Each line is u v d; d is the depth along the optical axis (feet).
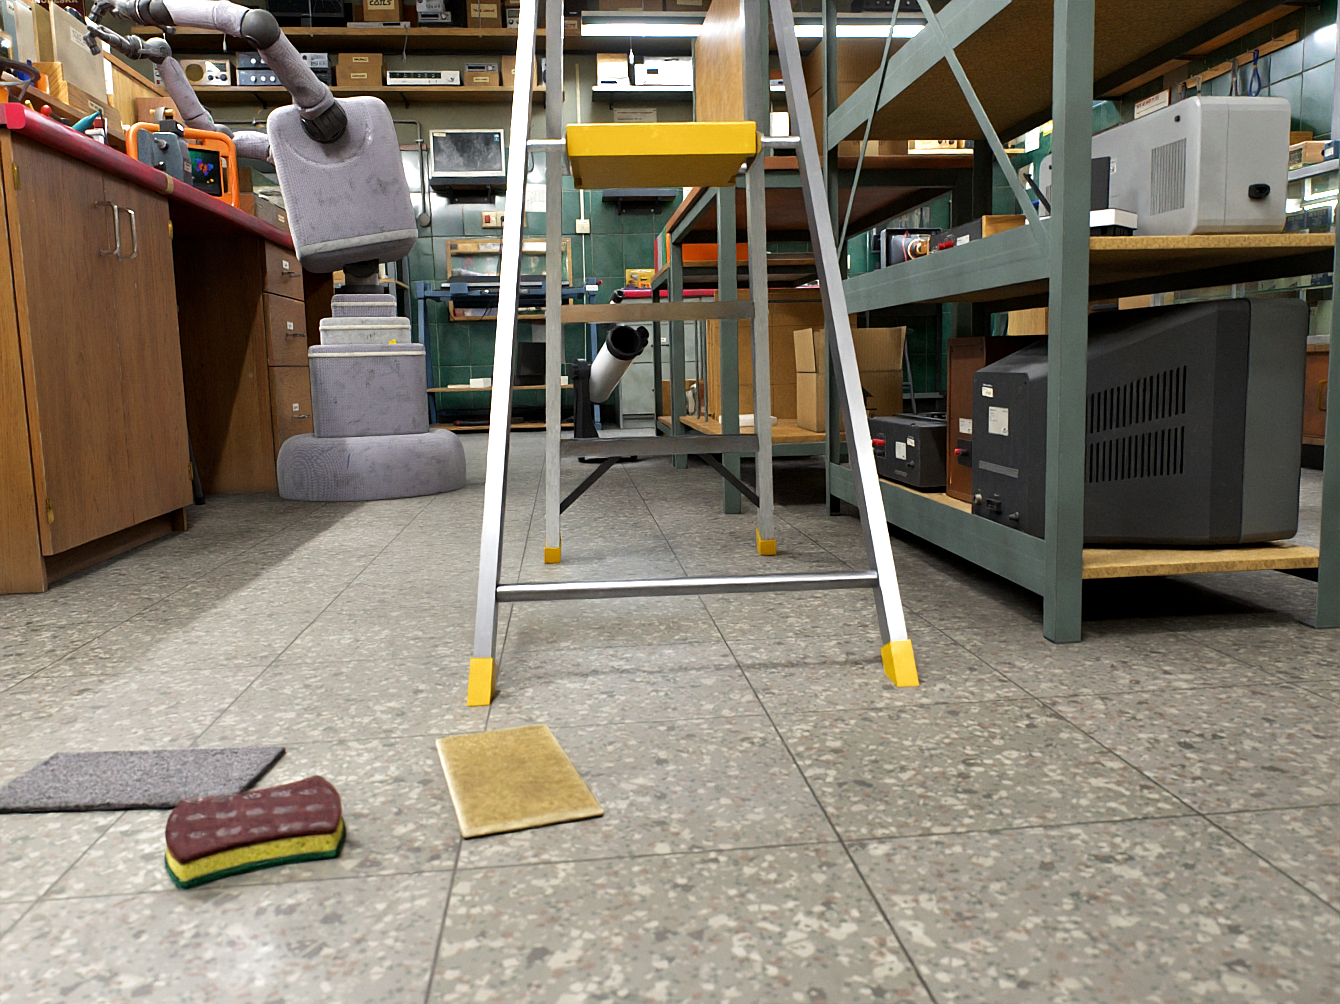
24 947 2.279
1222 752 3.199
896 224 21.995
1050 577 4.454
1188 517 4.658
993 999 2.005
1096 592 5.368
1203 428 4.598
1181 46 5.530
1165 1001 1.985
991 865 2.531
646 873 2.536
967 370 6.328
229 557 7.070
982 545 5.199
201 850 2.534
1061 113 4.199
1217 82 15.463
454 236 21.363
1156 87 17.035
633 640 4.675
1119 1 4.963
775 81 20.803
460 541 7.473
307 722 3.696
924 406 22.814
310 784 2.921
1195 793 2.910
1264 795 2.885
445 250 21.372
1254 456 4.610
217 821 2.697
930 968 2.112
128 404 7.179
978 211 8.152
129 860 2.676
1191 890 2.389
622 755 3.305
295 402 11.634
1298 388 4.596
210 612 5.448
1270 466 4.625
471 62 20.988
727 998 2.030
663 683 4.036
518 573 6.260
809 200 4.685
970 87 5.106
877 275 6.754
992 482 5.234
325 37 19.898
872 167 8.195
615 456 6.251
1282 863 2.503
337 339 10.166
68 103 9.476
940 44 5.478
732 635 4.716
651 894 2.435
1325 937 2.185
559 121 5.455
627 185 5.724
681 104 21.513
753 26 5.322
